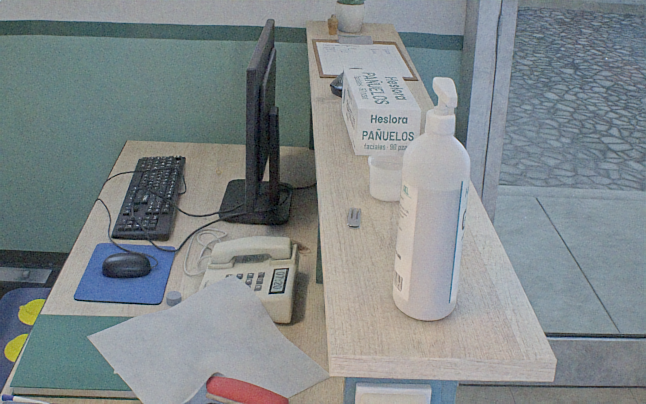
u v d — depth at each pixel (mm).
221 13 2324
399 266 904
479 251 1057
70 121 2444
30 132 2460
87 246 1787
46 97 2422
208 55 2365
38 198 2529
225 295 1539
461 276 997
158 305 1580
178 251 1780
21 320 2036
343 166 1306
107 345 1415
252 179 1740
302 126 2425
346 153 1357
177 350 1408
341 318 906
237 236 1852
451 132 854
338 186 1234
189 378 1350
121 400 1316
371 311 921
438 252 872
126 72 2389
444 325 897
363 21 2317
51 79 2403
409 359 844
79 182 2507
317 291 1645
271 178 1950
